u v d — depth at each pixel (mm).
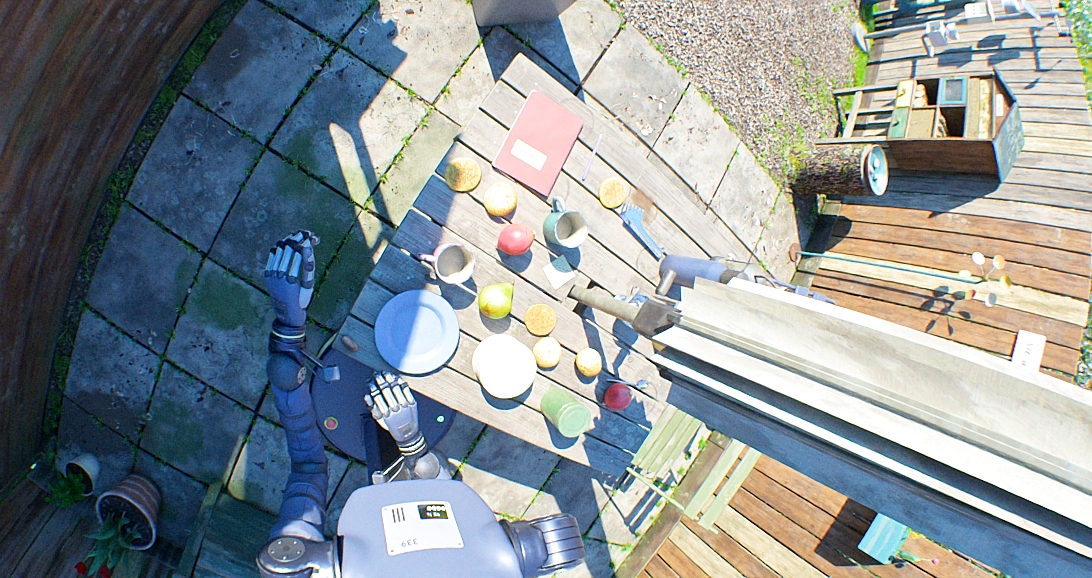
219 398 1439
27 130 550
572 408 1016
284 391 686
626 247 1128
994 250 1359
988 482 219
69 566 822
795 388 428
